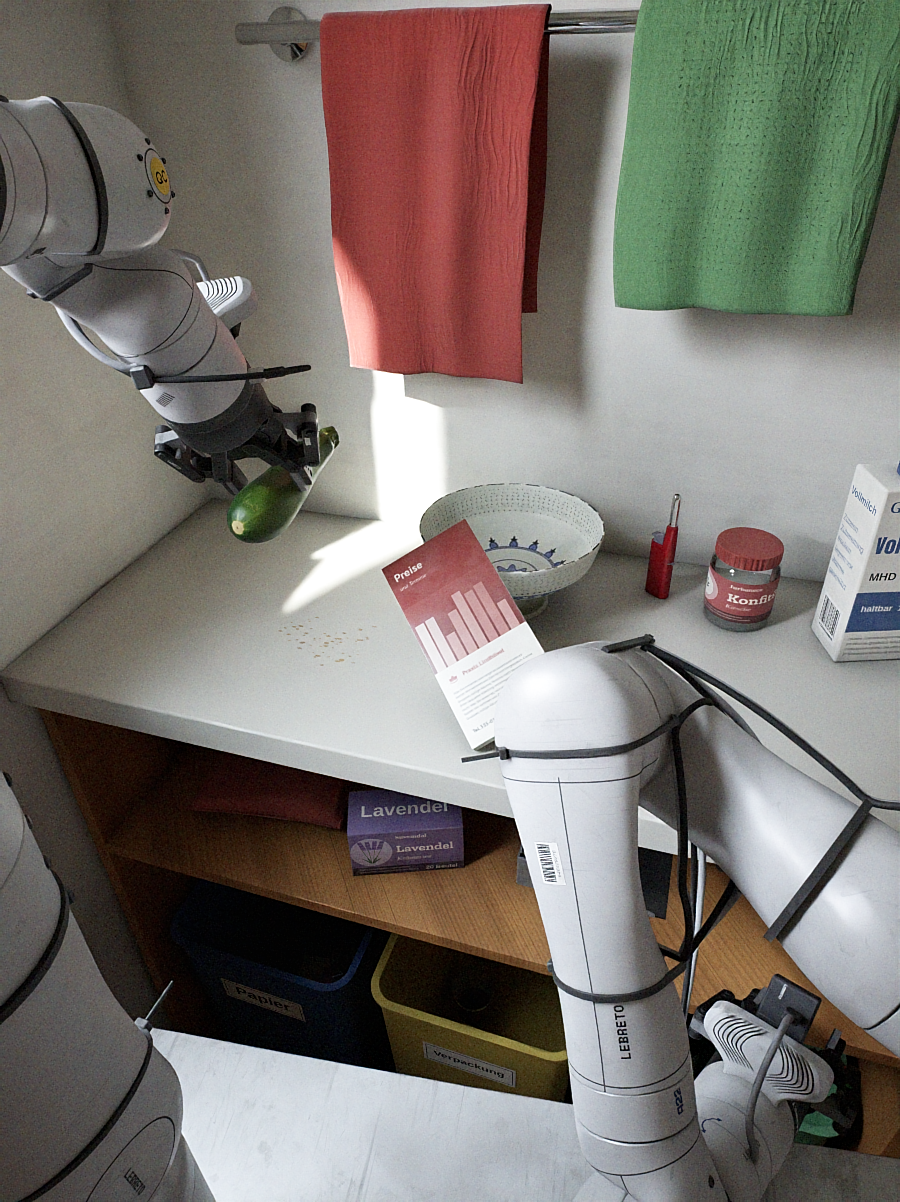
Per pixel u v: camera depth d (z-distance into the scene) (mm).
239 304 579
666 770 469
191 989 1253
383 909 908
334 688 799
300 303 953
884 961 358
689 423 891
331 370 989
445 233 772
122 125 396
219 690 799
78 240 374
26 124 334
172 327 489
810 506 901
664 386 878
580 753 411
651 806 479
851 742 722
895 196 720
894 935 359
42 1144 306
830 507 895
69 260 424
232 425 584
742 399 860
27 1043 285
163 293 476
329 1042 1164
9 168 310
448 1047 1061
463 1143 621
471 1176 602
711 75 644
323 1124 634
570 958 433
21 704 871
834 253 682
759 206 678
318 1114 640
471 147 728
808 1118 1032
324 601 927
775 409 855
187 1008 1249
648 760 421
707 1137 514
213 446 598
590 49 729
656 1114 424
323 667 826
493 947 867
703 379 861
